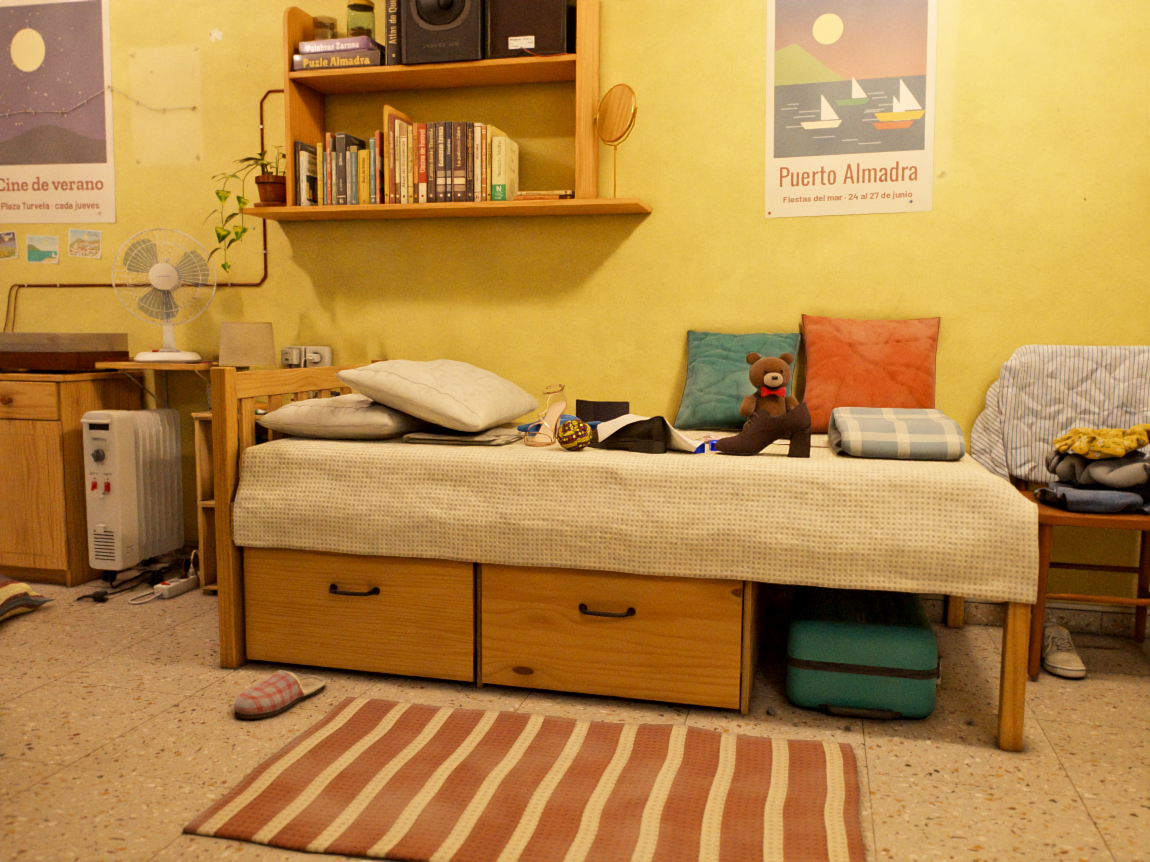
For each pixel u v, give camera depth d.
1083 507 2.453
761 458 2.314
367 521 2.403
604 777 1.939
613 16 3.095
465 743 2.091
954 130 2.885
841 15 2.926
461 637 2.416
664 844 1.683
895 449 2.291
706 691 2.275
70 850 1.660
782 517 2.169
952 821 1.786
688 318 3.137
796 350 3.008
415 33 3.008
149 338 3.642
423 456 2.410
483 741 2.103
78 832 1.719
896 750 2.091
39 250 3.721
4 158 3.714
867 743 2.126
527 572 2.355
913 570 2.094
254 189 3.470
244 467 2.514
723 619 2.247
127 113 3.564
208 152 3.500
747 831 1.732
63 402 3.285
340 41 3.097
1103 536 2.901
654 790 1.880
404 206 3.083
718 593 2.244
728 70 3.026
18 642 2.757
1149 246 2.790
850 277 3.001
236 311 3.540
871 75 2.923
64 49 3.599
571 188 3.187
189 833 1.719
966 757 2.059
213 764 1.994
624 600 2.302
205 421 3.231
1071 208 2.830
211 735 2.137
